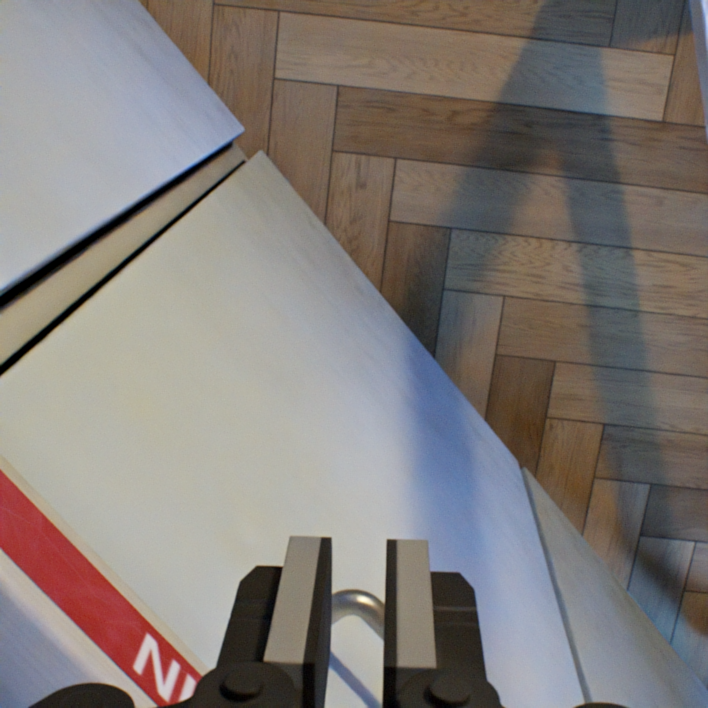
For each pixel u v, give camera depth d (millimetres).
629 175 1082
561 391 1162
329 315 769
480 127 1073
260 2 1044
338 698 383
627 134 1068
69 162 509
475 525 733
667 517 1206
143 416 398
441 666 133
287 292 708
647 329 1134
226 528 397
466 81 1059
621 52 1042
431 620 136
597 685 734
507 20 1038
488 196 1096
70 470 329
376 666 432
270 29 1052
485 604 627
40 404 339
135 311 459
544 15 1035
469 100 1065
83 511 320
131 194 559
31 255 405
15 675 243
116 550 322
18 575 241
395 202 1103
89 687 119
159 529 353
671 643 1261
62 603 247
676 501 1199
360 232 1115
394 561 151
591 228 1102
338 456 571
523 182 1090
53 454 326
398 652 129
